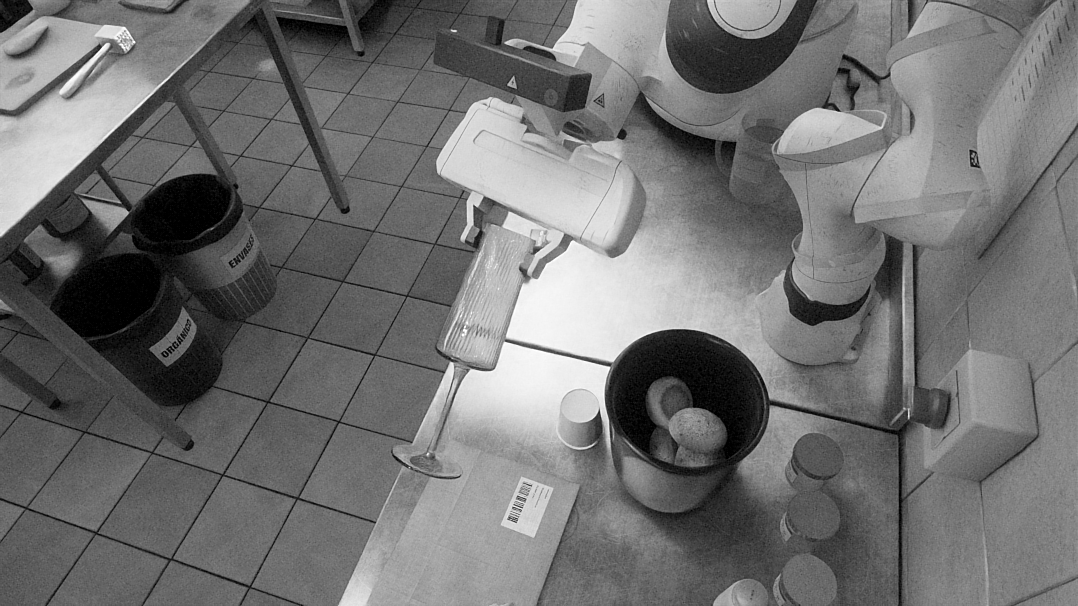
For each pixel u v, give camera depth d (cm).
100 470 197.0
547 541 89.5
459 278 235.1
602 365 106.3
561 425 96.2
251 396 210.1
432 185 264.3
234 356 219.4
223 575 177.3
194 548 182.0
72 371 218.6
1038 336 66.8
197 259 199.6
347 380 212.1
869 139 76.3
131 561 180.5
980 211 73.8
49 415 209.0
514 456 97.6
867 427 98.1
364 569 88.9
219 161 254.9
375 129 287.0
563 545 89.6
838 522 82.5
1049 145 72.3
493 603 85.1
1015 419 63.4
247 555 180.2
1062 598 54.0
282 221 256.0
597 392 103.4
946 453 69.1
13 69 162.3
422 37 328.8
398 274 237.4
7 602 175.4
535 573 87.1
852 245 87.6
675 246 120.6
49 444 202.9
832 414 99.5
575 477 95.3
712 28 47.0
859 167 77.7
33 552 183.1
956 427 66.9
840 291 91.7
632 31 55.8
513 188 58.3
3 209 134.4
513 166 58.7
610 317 111.8
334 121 291.6
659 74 57.7
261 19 191.8
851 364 104.4
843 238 87.4
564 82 44.8
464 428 100.7
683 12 48.2
